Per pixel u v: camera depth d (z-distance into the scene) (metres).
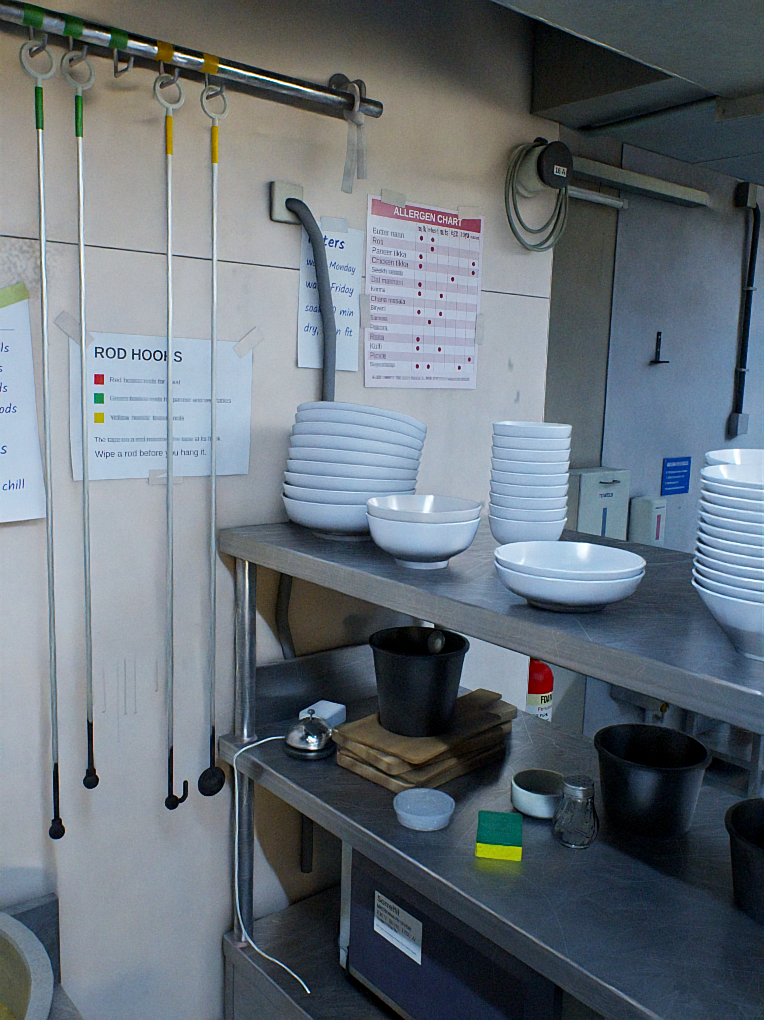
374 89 1.536
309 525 1.342
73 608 1.315
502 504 1.251
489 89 1.707
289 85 1.348
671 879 1.101
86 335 1.271
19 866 1.315
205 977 1.558
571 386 3.259
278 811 1.613
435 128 1.634
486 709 1.505
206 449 1.417
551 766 1.407
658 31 1.175
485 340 1.791
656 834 1.195
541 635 0.938
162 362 1.353
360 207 1.550
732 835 1.028
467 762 1.368
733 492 0.806
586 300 3.248
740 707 0.774
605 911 1.031
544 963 0.969
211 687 1.387
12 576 1.252
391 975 1.293
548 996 1.089
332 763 1.393
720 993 0.899
